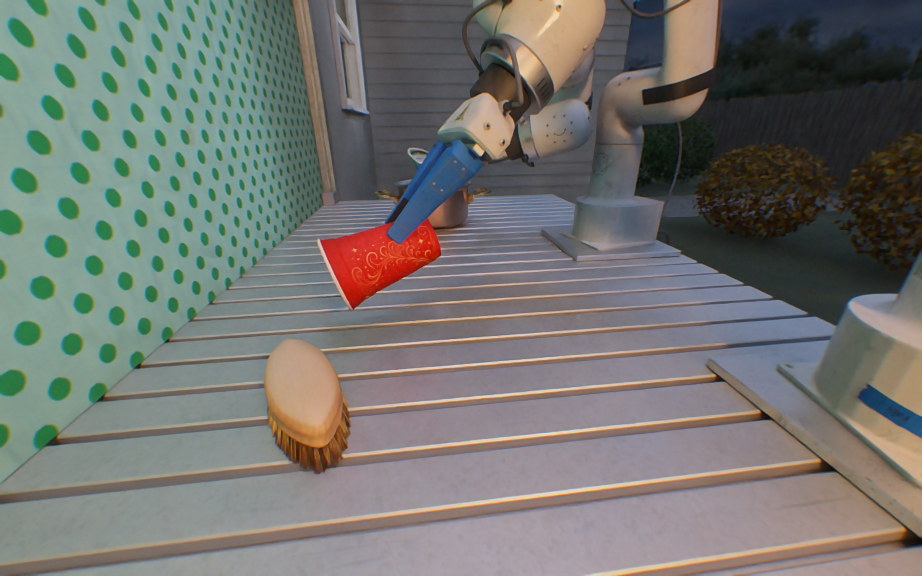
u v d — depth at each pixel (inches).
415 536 8.22
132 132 14.82
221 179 21.42
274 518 8.63
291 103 34.90
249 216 24.71
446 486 9.36
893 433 9.57
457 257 25.92
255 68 27.16
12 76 10.46
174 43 17.85
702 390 12.65
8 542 8.19
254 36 27.33
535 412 11.76
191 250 18.19
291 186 33.46
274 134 30.11
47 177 11.28
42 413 10.71
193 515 8.72
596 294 20.25
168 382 13.35
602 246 25.92
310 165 40.02
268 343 15.72
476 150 11.89
